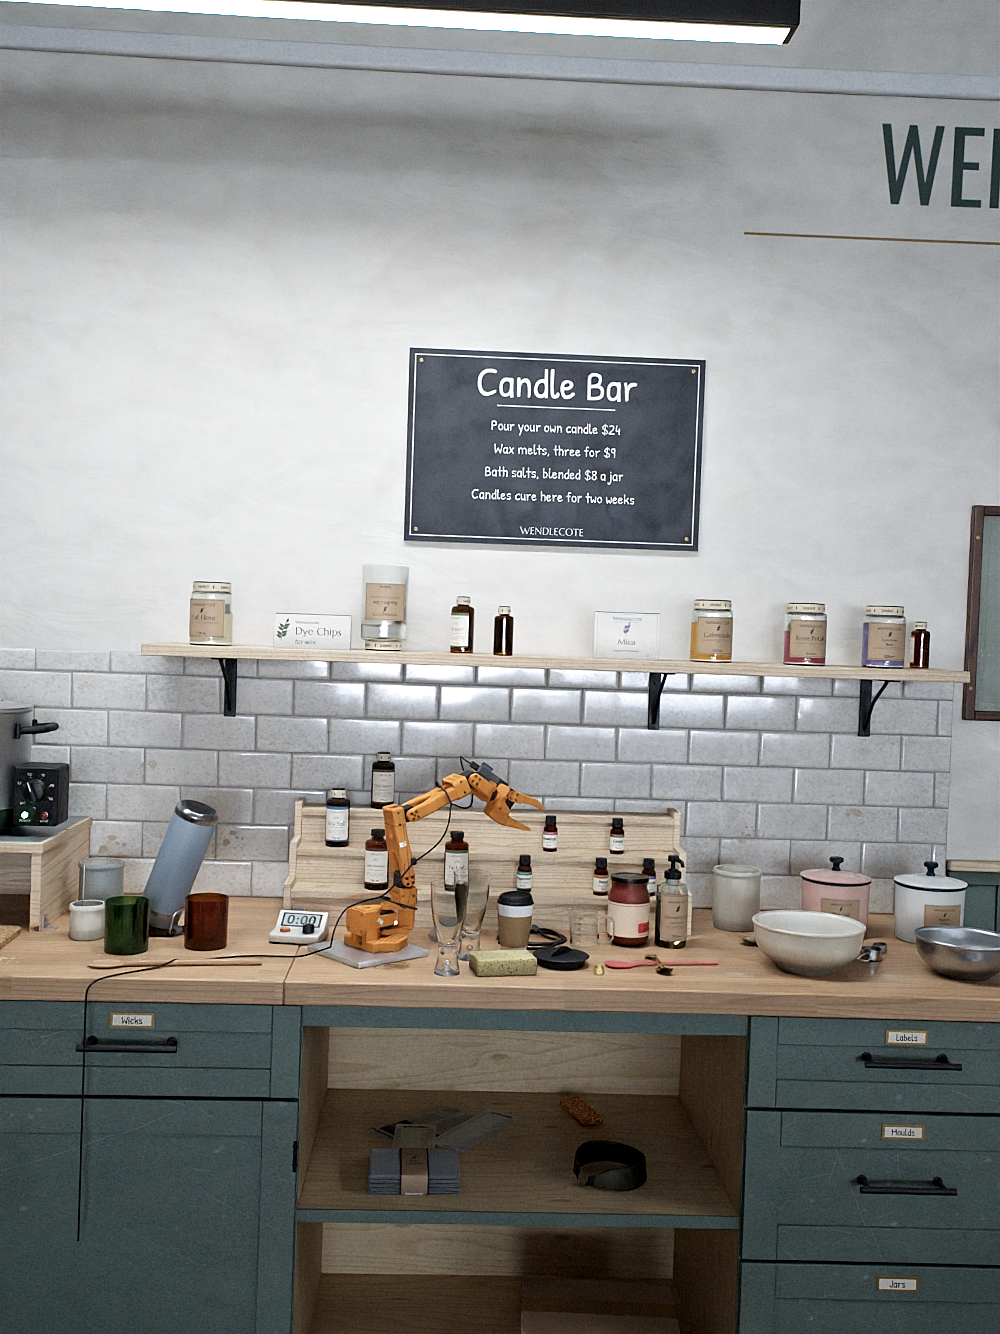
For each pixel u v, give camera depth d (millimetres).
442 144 2747
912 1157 2231
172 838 2387
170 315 2737
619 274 2771
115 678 2750
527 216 2759
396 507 2769
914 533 2815
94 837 2759
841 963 2284
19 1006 2155
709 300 2780
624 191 2765
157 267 2732
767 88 2756
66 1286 2181
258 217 2737
